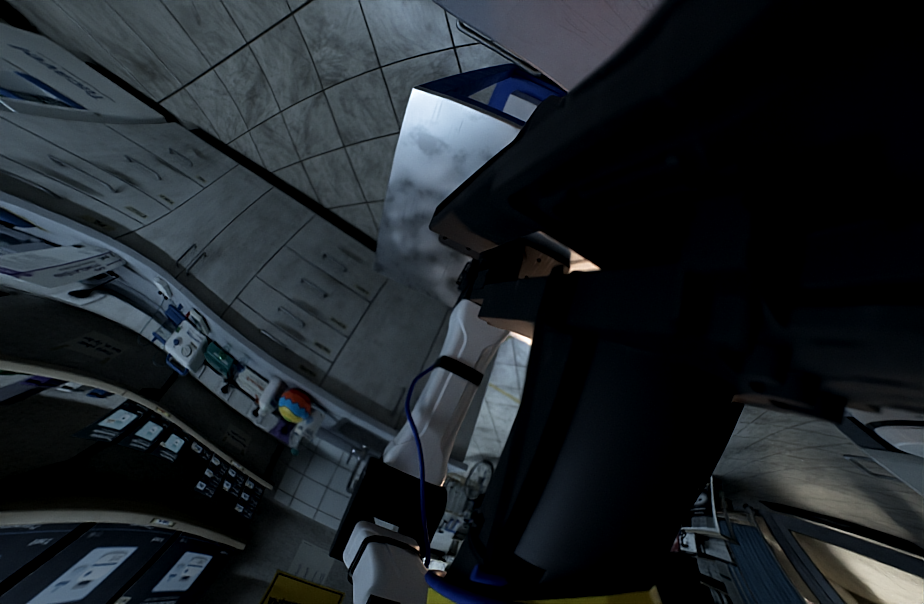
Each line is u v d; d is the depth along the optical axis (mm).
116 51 1151
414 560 190
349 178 1413
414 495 287
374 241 1695
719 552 2524
